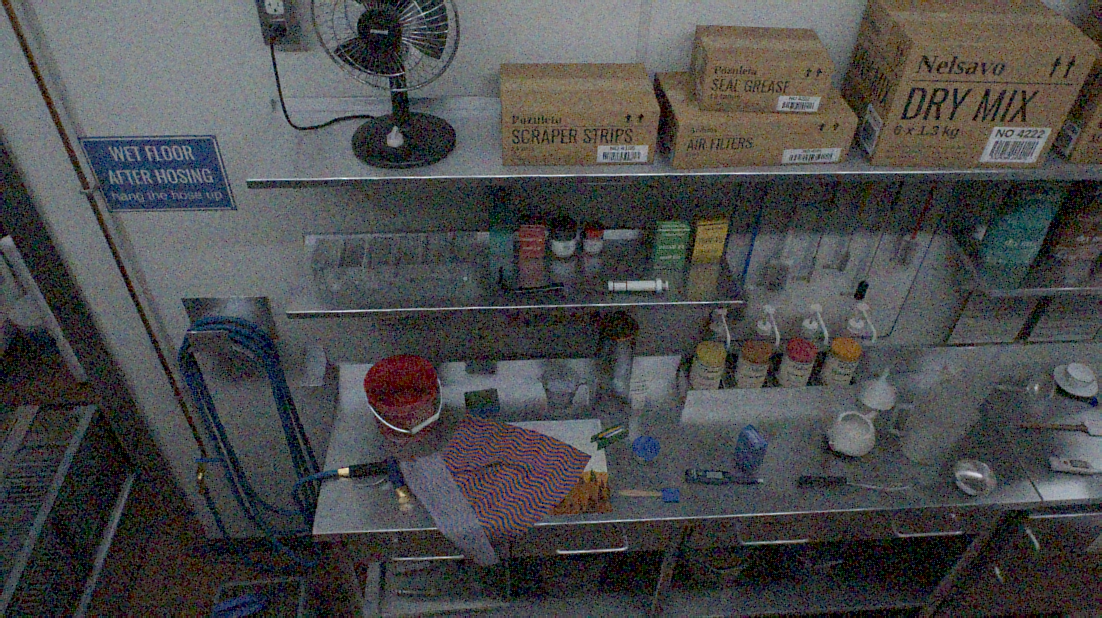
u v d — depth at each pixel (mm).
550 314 2131
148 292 1993
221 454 2258
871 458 2128
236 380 2237
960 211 1993
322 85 1647
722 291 1827
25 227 1814
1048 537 2183
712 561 2408
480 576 2466
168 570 2789
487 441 2132
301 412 2349
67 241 1871
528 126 1475
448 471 2042
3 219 1795
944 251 2082
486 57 1630
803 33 1546
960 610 2465
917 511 2029
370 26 1340
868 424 2150
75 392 3391
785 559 2515
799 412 2244
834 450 2102
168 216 1843
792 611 2488
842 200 1930
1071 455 2153
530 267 1871
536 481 2037
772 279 2019
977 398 2302
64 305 1983
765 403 2252
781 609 2491
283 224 1882
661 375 2311
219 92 1642
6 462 2327
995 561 2259
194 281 1982
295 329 2117
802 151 1546
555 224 1858
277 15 1495
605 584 2540
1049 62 1427
